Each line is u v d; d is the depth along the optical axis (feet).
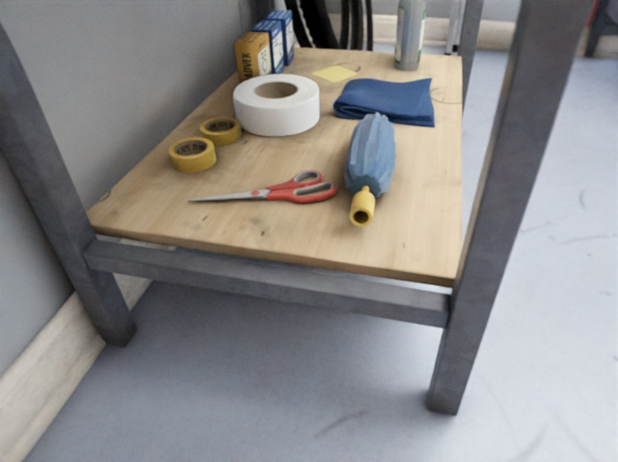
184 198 2.120
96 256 1.913
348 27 5.601
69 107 1.985
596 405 2.035
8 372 1.834
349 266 1.770
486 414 2.017
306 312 2.490
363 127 2.184
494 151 1.187
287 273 1.800
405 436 1.948
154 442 1.945
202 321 2.458
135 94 2.434
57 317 2.060
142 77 2.472
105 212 2.046
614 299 2.522
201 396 2.113
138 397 2.114
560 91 1.053
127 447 1.929
